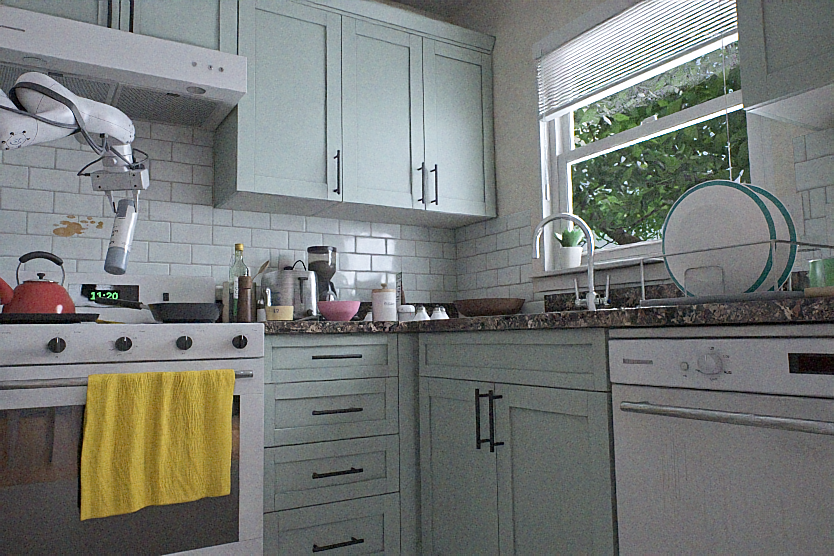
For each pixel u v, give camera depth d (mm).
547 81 2511
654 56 2095
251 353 1825
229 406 1706
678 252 1355
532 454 1662
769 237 1243
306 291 2257
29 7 1916
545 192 2441
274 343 1930
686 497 1255
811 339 1061
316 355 1956
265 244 2561
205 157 2468
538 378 1644
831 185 1607
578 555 1512
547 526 1605
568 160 2492
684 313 1249
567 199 2494
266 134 2268
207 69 2040
